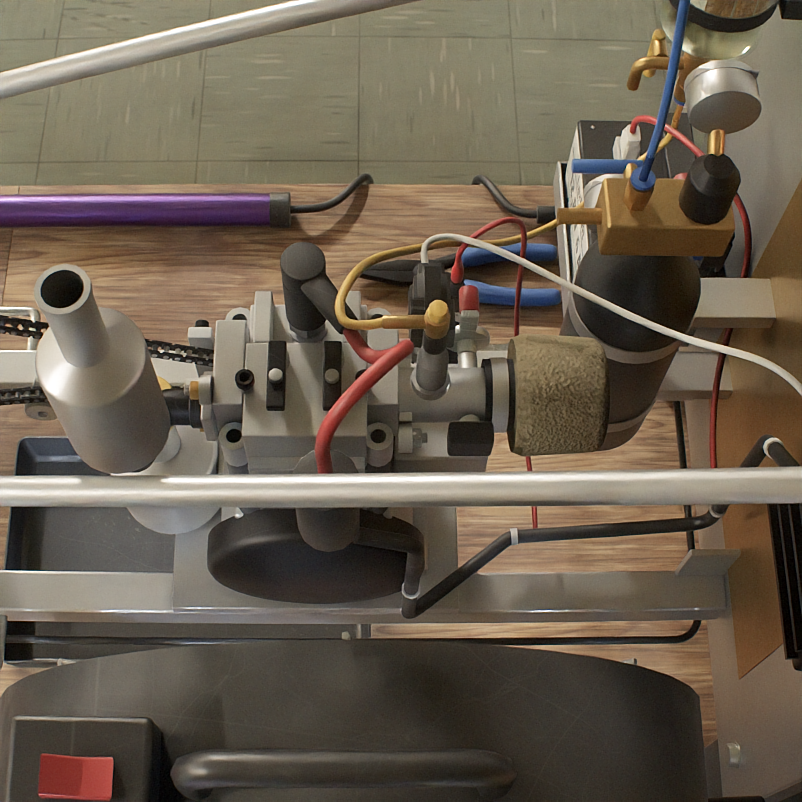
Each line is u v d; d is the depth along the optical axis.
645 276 0.623
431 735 0.440
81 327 0.436
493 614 0.754
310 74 1.895
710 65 0.544
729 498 0.408
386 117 1.866
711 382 0.750
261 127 1.852
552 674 0.466
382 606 0.741
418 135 1.853
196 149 1.833
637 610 0.755
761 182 0.691
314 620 0.762
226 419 0.579
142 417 0.492
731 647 0.746
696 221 0.583
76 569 0.926
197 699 0.449
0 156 1.820
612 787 0.463
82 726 0.430
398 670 0.448
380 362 0.479
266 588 0.683
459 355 0.595
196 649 0.457
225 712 0.445
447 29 1.940
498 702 0.452
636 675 0.493
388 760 0.394
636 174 0.571
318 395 0.567
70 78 0.570
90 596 0.748
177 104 1.866
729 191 0.563
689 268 0.638
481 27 1.943
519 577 0.761
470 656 0.456
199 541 0.754
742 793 0.715
